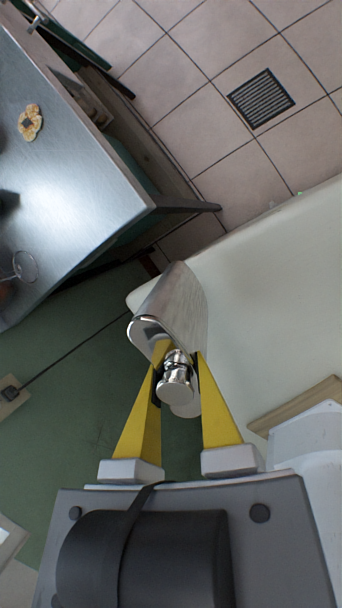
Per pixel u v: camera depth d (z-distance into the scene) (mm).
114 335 805
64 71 288
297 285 254
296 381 314
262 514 54
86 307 759
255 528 53
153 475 101
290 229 229
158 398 137
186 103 808
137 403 130
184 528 53
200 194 991
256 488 62
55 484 449
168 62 735
